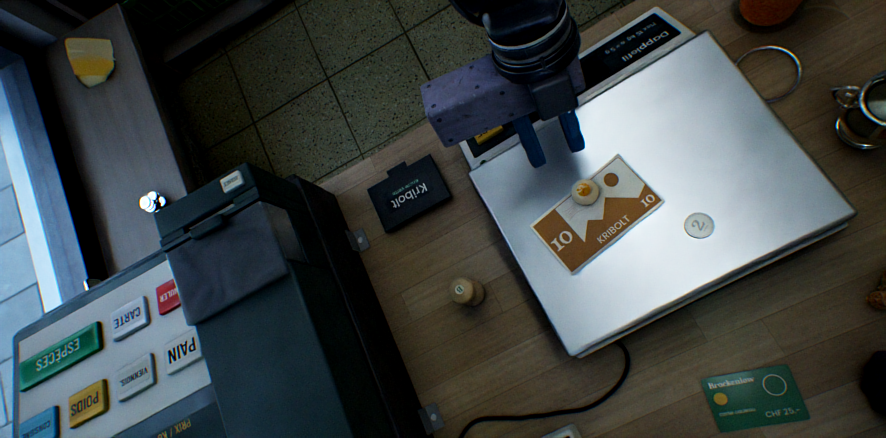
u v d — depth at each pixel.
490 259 0.763
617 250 0.625
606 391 0.693
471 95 0.479
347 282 0.720
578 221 0.638
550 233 0.643
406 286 0.787
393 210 0.797
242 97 2.066
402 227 0.806
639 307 0.608
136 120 1.585
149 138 1.562
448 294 0.769
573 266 0.629
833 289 0.654
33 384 0.730
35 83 1.636
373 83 1.932
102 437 0.675
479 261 0.766
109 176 1.571
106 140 1.598
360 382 0.630
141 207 1.476
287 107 2.007
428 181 0.791
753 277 0.676
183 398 0.658
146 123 1.574
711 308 0.681
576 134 0.545
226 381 0.610
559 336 0.625
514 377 0.725
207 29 2.037
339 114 1.945
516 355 0.729
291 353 0.596
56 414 0.704
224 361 0.615
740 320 0.671
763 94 0.713
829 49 0.704
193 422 0.646
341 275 0.713
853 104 0.635
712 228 0.602
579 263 0.628
